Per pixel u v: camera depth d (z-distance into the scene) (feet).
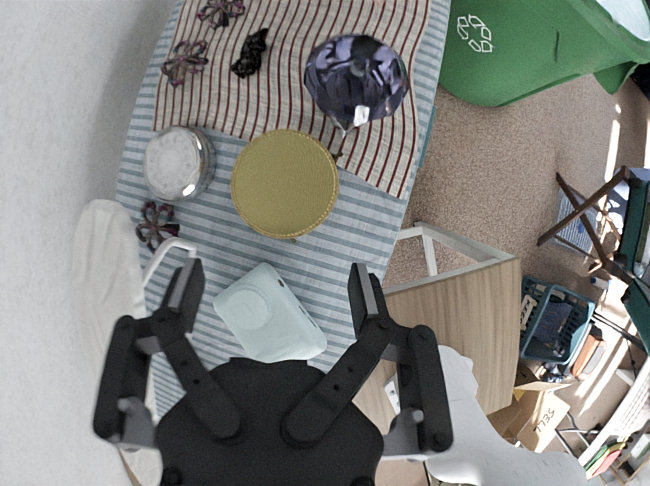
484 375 1.546
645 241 1.573
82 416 1.316
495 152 3.344
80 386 1.328
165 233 0.975
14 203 0.703
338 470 0.229
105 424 0.213
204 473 0.208
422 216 3.658
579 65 1.170
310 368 0.330
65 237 1.112
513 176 3.381
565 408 2.718
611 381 3.914
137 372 0.338
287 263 0.955
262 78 0.825
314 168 0.732
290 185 0.749
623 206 2.743
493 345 1.495
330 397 0.280
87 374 1.417
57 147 0.880
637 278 1.572
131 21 0.935
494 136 3.294
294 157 0.731
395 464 4.721
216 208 0.937
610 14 0.475
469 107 3.249
